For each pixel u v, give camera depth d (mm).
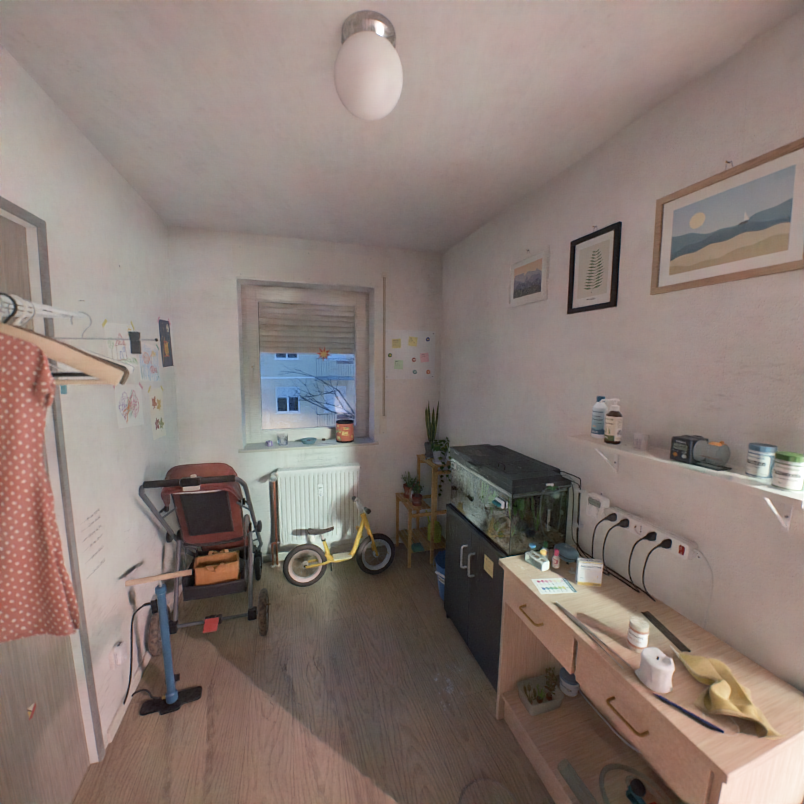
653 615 1120
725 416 1012
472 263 2427
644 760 1223
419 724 1500
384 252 2744
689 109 1070
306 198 1912
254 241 2465
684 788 753
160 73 1051
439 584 2317
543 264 1736
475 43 951
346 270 2663
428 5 845
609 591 1244
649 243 1218
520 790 1253
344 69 878
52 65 1005
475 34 923
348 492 2757
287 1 835
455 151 1466
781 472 788
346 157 1518
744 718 748
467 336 2525
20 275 1054
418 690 1663
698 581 1088
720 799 693
